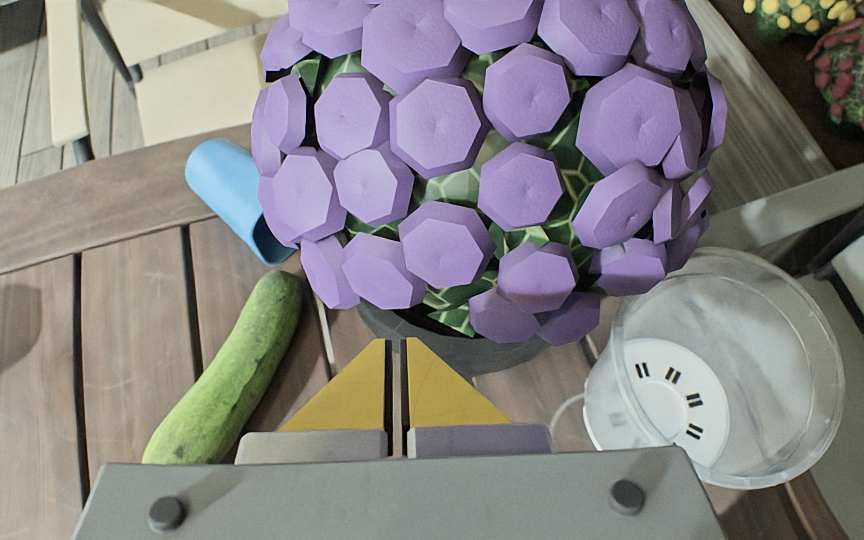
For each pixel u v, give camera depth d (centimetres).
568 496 9.2
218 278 43.1
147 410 38.3
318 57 18.6
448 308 19.2
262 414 38.2
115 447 37.0
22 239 44.8
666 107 15.3
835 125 96.4
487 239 16.2
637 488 9.1
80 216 45.8
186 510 8.8
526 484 9.4
